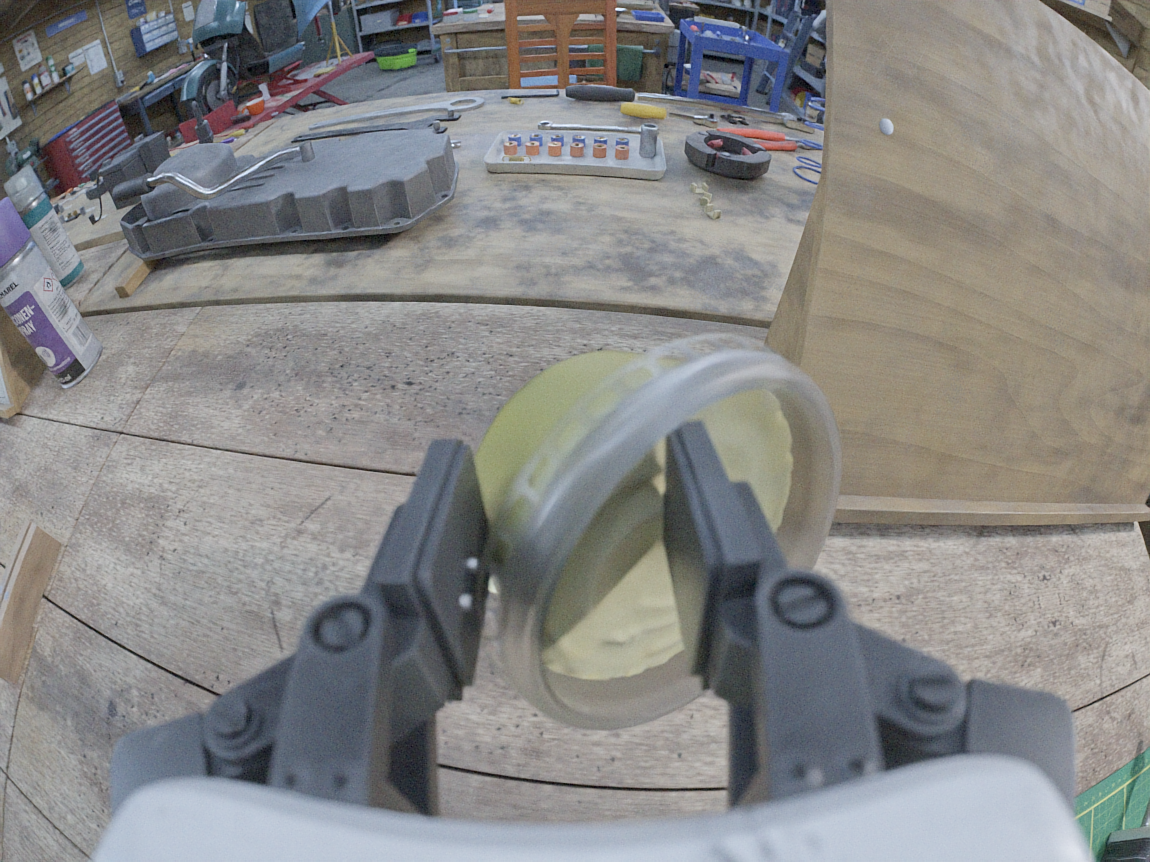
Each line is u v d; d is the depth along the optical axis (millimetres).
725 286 375
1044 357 193
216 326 360
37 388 329
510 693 204
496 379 315
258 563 238
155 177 323
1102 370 186
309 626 58
